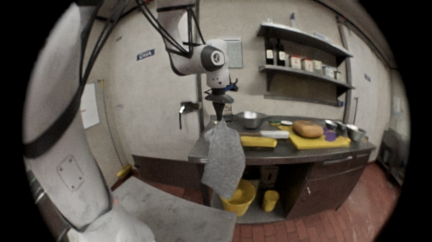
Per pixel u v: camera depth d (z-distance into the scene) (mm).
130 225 127
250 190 889
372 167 872
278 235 726
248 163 524
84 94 741
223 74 394
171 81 966
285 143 619
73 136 57
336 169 506
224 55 339
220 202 1007
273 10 648
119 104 1117
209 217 240
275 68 700
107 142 1181
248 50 872
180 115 988
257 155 527
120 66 944
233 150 499
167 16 194
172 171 1337
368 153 382
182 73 372
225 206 794
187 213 250
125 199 260
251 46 853
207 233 198
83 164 73
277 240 679
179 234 191
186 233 196
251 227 875
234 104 1069
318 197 606
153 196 293
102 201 90
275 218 761
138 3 97
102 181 108
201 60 293
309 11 525
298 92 933
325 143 524
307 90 907
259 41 822
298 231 693
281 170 986
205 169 563
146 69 942
